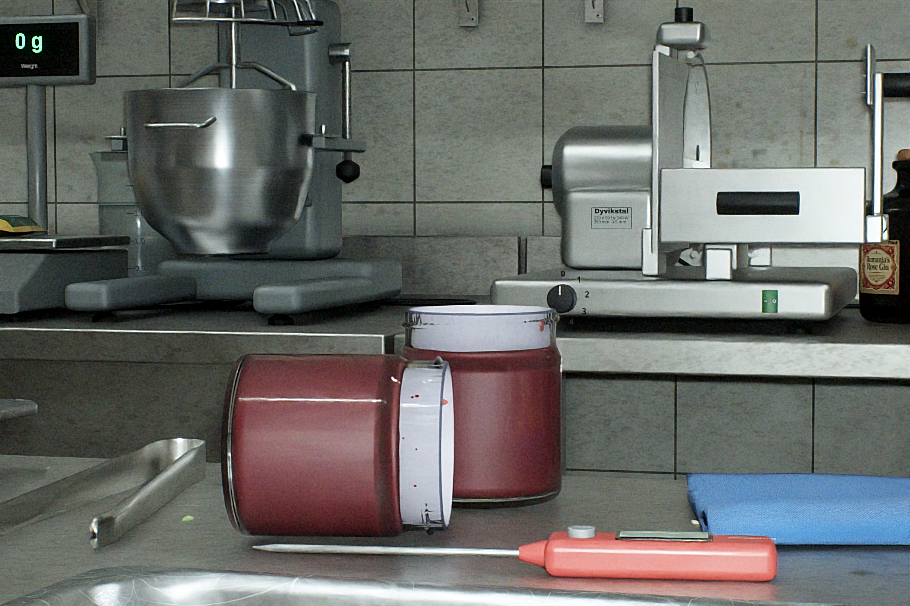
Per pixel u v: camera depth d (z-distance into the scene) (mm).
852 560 819
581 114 2817
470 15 2835
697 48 2493
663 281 2196
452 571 797
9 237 2551
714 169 2167
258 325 2347
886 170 2704
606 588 762
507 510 953
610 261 2462
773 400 2765
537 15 2826
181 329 2279
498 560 821
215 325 2349
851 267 2694
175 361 2261
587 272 2408
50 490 935
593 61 2807
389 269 2673
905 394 2715
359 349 2199
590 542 780
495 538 874
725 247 2200
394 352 2189
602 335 2163
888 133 2701
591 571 779
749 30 2745
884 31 2695
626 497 993
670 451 2809
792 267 2564
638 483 1042
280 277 2624
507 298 2241
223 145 2372
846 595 747
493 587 670
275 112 2397
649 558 776
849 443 2739
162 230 2447
